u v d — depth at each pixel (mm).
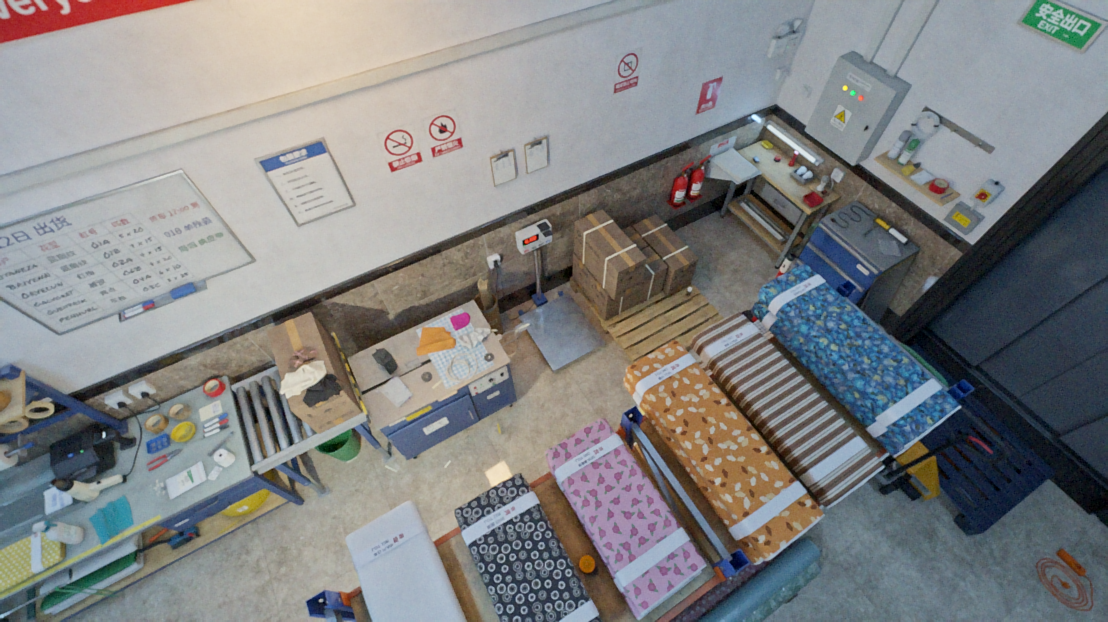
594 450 1622
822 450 1702
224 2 1859
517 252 3834
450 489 3489
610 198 3966
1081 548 3333
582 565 1563
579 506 1528
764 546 1473
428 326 3354
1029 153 2896
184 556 3107
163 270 2469
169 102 1992
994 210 3183
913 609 3121
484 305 3788
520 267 3994
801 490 1561
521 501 1530
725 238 4855
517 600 1381
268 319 3009
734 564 1557
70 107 1843
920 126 3347
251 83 2095
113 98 1890
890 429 1707
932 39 3067
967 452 3522
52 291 2265
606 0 2698
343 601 1466
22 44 1662
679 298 4289
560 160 3391
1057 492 3537
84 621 3024
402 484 3504
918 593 3171
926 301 3838
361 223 2900
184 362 2922
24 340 2363
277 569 3195
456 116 2721
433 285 3595
